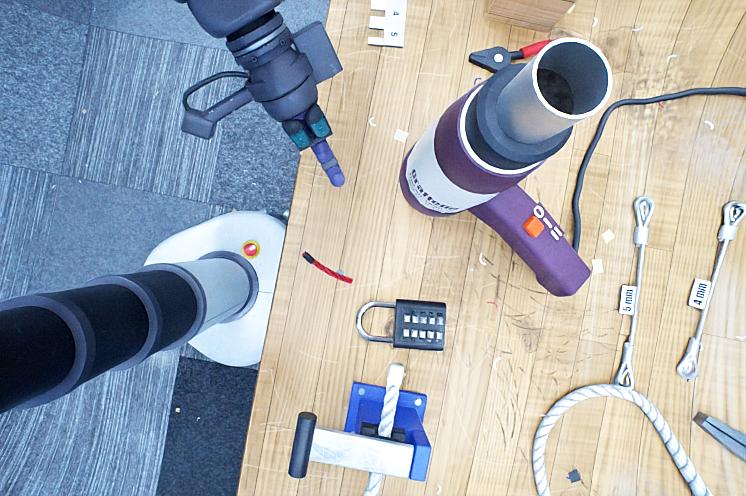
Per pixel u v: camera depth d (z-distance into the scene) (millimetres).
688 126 442
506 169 240
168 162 1297
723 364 440
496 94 215
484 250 434
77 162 1289
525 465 433
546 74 200
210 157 1301
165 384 1290
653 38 441
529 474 433
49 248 1284
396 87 433
